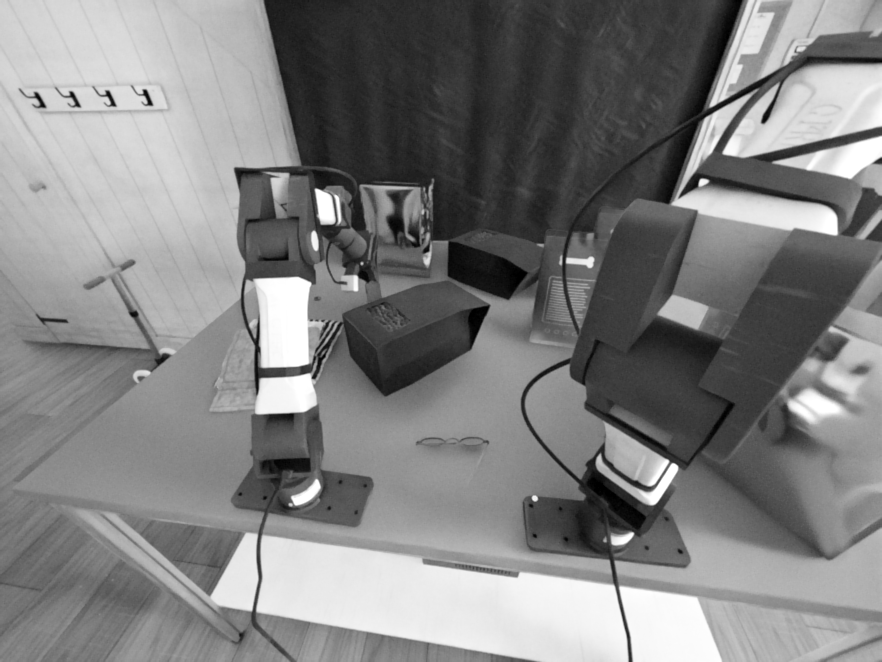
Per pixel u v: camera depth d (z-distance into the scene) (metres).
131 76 1.335
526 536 0.456
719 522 0.470
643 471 0.292
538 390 0.680
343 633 1.058
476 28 0.975
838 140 0.159
